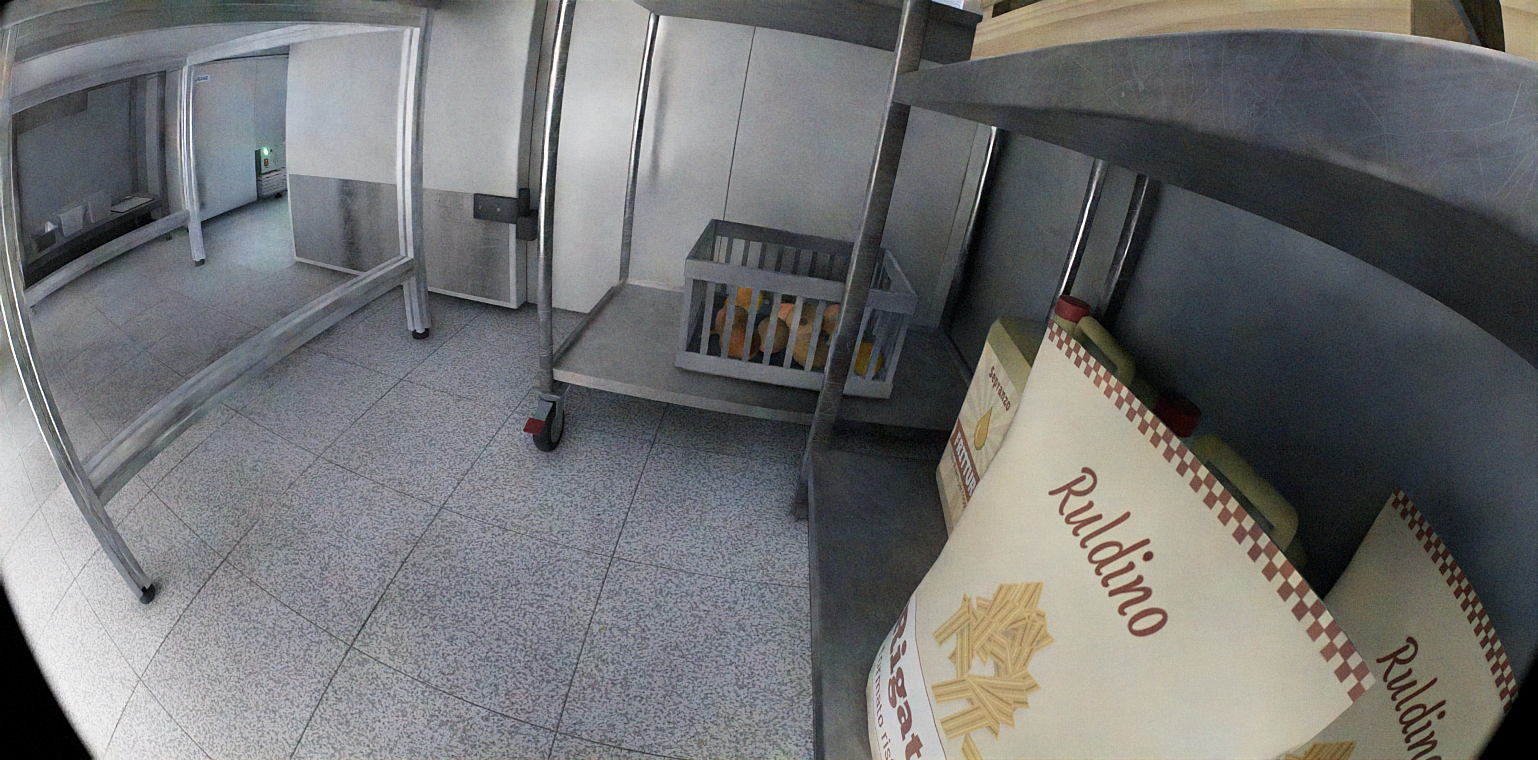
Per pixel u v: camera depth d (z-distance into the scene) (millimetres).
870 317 1187
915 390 1023
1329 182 89
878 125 1238
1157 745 120
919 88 476
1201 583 153
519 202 1219
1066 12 314
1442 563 82
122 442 254
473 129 1157
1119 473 230
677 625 609
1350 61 59
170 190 1144
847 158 1270
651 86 1206
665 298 1234
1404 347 227
